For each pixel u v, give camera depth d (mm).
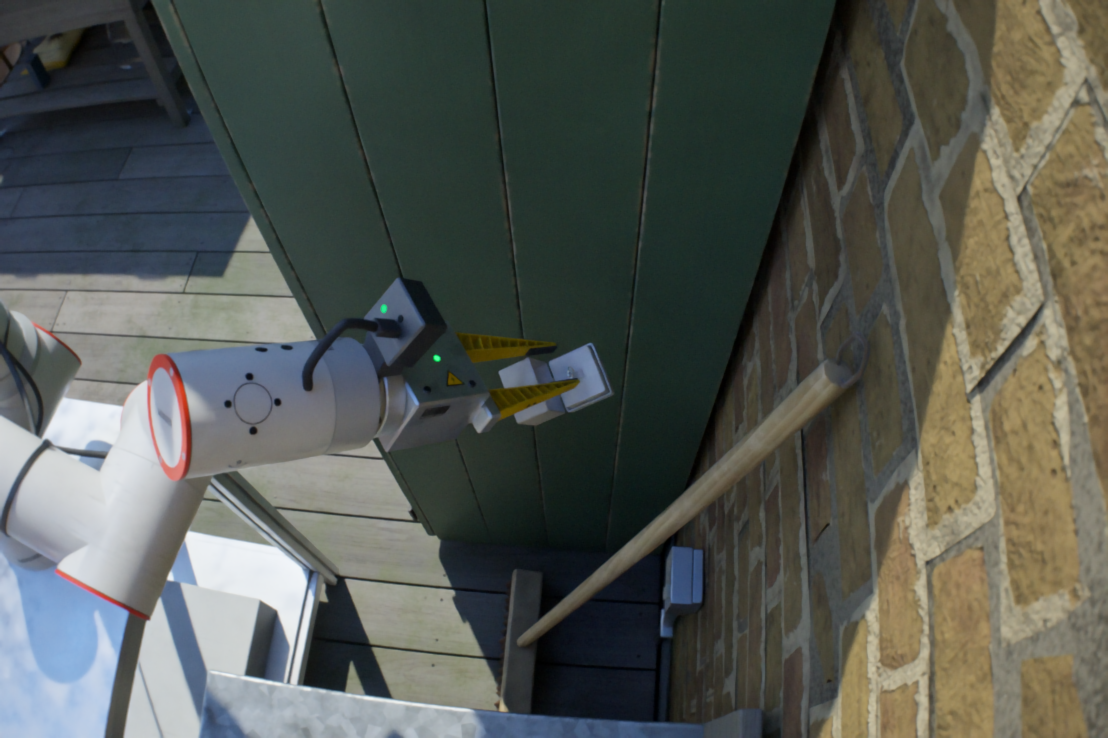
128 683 870
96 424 1001
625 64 567
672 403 1052
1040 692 242
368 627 1665
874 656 424
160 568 508
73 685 827
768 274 825
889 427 442
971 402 335
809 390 513
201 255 2160
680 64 562
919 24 390
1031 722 243
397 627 1665
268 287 2098
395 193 718
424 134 648
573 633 1655
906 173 422
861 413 499
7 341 748
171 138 2403
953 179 352
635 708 1575
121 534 487
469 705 1584
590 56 563
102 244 2200
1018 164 290
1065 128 249
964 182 339
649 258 778
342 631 1661
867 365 490
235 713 786
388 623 1669
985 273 317
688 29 533
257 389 470
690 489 709
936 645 343
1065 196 252
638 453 1209
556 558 1735
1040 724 236
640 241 756
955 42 347
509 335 929
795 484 644
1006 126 297
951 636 328
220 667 1382
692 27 531
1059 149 254
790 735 570
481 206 727
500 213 734
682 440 1155
